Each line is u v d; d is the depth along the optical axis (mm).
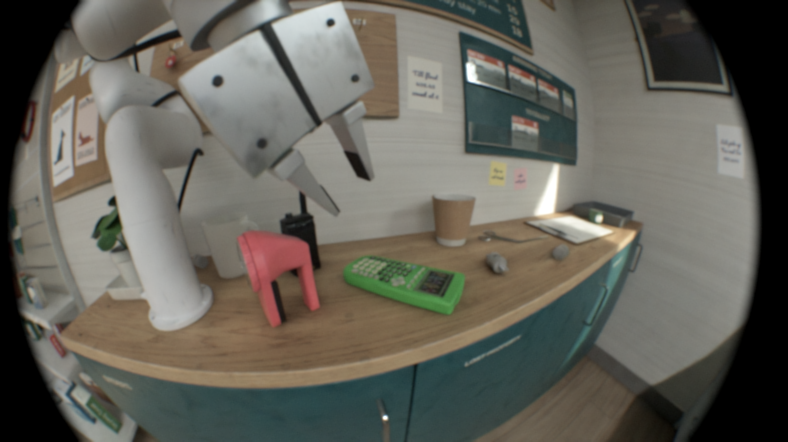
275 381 169
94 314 129
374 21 378
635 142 541
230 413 169
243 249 187
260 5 60
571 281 298
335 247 491
